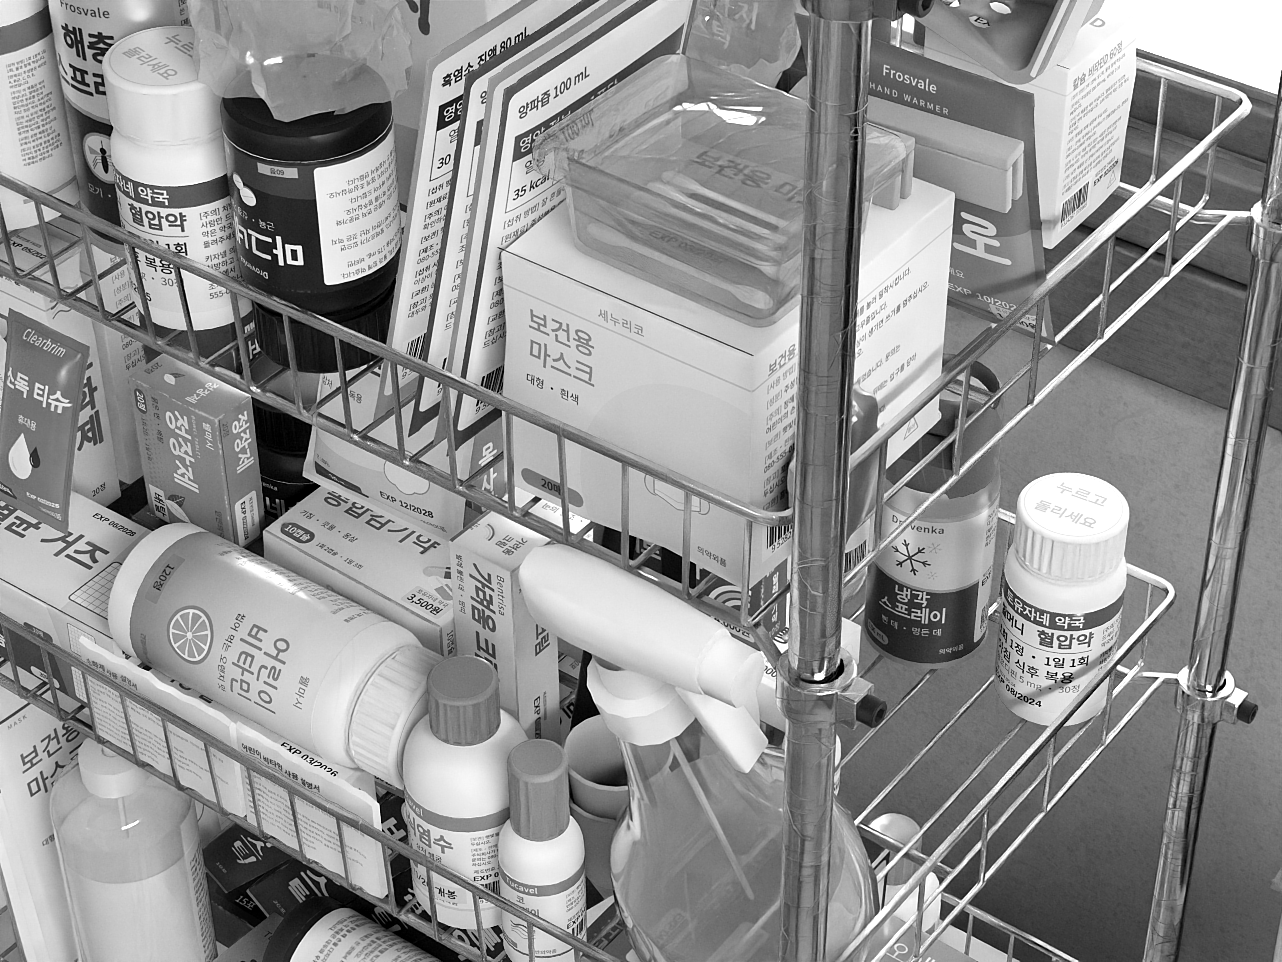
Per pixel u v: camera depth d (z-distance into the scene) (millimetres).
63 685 1091
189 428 1068
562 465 804
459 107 793
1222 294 1278
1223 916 1524
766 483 787
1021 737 1550
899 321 816
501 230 795
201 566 1026
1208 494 1372
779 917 840
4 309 1126
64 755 1203
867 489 811
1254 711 1090
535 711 1043
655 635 774
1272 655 1402
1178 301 1295
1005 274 878
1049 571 1030
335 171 840
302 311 842
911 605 1083
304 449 1100
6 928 1375
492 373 843
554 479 830
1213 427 1348
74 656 1047
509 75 766
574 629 789
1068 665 1053
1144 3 1268
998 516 1111
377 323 888
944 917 1677
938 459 1044
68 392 1077
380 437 1052
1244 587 1390
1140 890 1555
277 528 1073
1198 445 1360
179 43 873
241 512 1089
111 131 909
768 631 991
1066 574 1028
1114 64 929
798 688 769
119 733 1065
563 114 784
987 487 1056
